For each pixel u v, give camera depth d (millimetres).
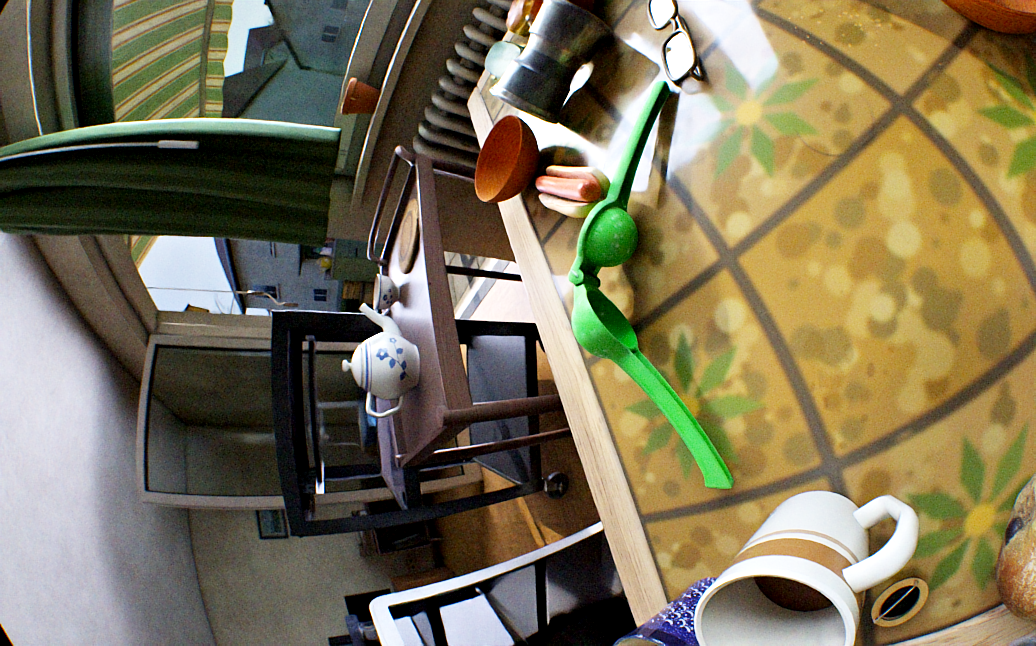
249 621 1345
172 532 1173
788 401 169
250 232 670
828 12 113
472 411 441
